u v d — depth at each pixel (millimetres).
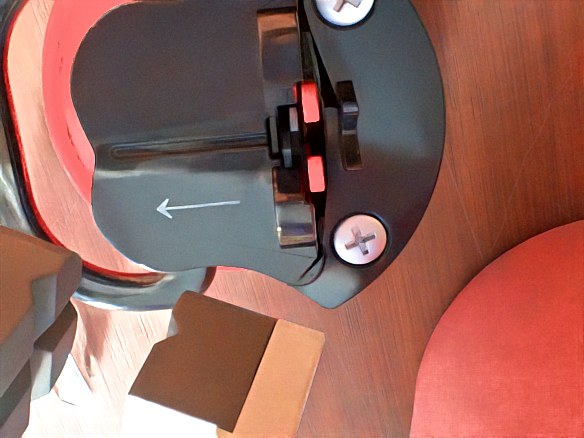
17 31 151
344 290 123
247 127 110
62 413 180
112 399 179
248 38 108
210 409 73
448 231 164
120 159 112
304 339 81
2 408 81
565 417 97
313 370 79
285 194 110
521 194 161
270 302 170
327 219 119
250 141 112
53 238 131
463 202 162
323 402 179
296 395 76
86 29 138
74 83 110
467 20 150
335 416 180
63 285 85
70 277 86
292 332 82
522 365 115
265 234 118
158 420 73
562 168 159
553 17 149
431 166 116
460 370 133
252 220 116
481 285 157
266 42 104
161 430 74
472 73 153
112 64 109
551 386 105
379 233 119
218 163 112
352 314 171
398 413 179
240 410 74
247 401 74
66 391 169
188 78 109
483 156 159
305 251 119
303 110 105
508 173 160
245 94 109
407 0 108
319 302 124
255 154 112
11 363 77
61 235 166
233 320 82
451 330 154
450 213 163
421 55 110
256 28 107
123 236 118
